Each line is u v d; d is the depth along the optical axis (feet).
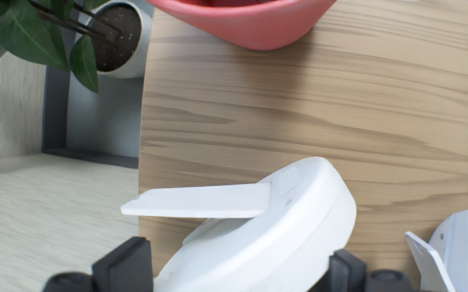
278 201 0.339
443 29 0.504
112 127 2.470
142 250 0.304
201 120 0.595
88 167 1.948
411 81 0.527
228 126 0.588
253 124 0.581
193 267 0.307
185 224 0.622
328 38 0.544
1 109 1.755
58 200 1.138
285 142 0.576
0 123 1.760
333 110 0.557
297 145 0.573
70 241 0.787
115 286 0.217
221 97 0.585
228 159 0.595
